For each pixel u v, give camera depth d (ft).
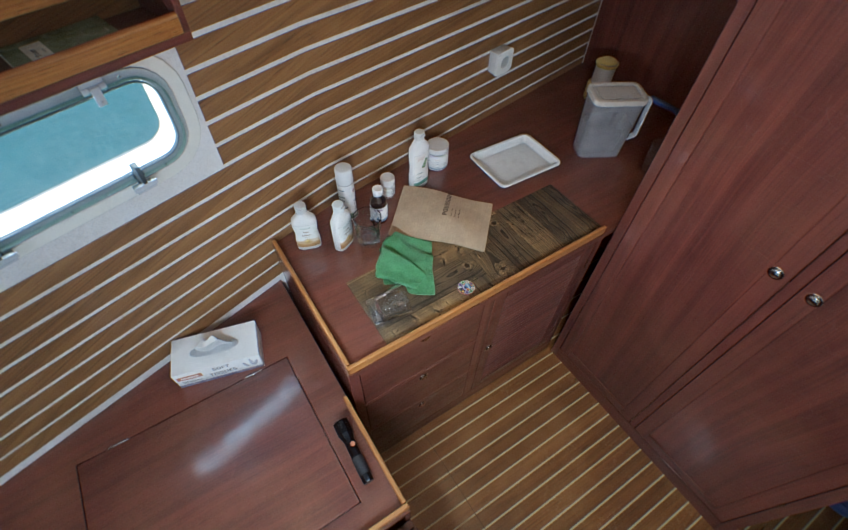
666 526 5.233
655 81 5.772
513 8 4.825
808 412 3.636
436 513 5.313
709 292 3.944
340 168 4.162
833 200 2.883
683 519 5.277
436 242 4.416
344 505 3.476
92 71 2.115
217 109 3.194
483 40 4.794
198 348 4.003
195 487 3.552
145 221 3.250
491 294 3.997
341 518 3.421
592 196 4.828
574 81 6.236
